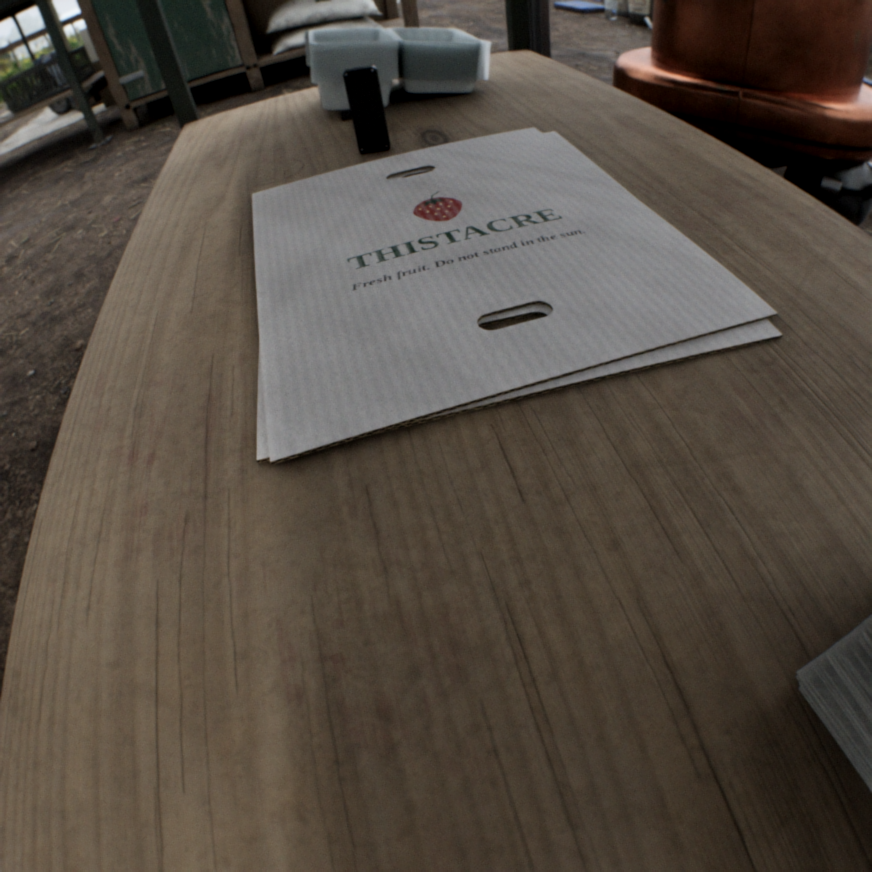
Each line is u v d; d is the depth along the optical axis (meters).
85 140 2.211
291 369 0.325
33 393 0.828
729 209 0.408
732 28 0.631
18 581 0.573
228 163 0.636
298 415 0.298
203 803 0.176
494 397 0.291
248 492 0.275
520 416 0.285
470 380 0.298
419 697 0.197
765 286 0.334
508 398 0.290
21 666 0.219
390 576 0.234
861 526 0.212
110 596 0.242
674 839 0.150
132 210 1.329
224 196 0.555
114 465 0.301
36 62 2.808
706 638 0.195
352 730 0.191
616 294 0.334
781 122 0.674
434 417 0.289
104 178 1.629
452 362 0.309
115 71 1.861
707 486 0.241
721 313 0.310
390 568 0.236
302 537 0.253
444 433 0.284
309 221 0.460
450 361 0.310
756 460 0.245
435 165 0.508
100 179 1.631
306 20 2.014
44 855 0.161
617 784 0.166
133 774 0.184
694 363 0.294
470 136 0.573
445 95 0.708
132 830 0.169
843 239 0.366
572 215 0.408
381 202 0.465
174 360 0.361
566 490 0.251
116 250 1.160
